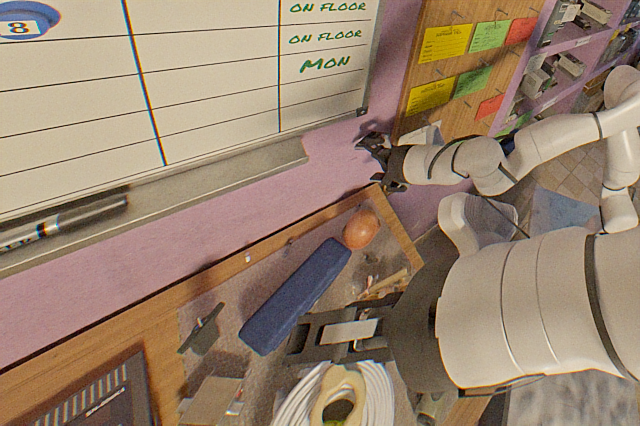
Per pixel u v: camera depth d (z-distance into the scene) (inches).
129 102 10.12
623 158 22.11
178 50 10.65
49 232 8.90
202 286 15.84
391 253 22.06
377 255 21.52
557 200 37.91
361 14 16.72
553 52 48.00
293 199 20.21
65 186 9.62
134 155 11.00
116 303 13.49
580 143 18.25
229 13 11.47
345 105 19.18
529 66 42.65
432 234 49.07
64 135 9.03
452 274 6.75
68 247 8.88
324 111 18.02
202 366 13.27
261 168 14.54
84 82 8.88
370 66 19.07
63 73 8.39
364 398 13.32
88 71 8.85
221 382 12.57
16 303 10.18
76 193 9.97
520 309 5.41
